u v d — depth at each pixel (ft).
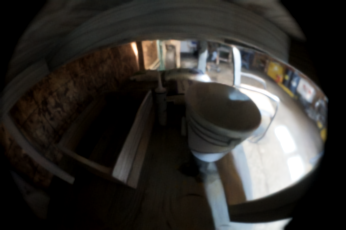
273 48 0.343
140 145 1.221
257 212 0.295
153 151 1.471
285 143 2.262
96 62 2.172
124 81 3.758
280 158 1.920
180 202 0.896
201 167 1.216
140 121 1.194
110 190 1.000
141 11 0.425
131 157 0.960
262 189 1.484
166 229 0.638
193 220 0.695
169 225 0.678
